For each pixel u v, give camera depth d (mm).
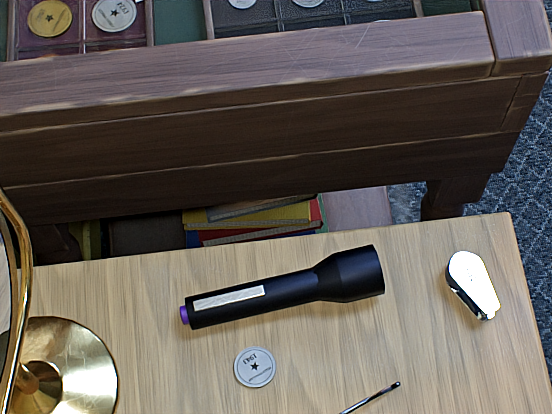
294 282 695
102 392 683
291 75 680
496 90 724
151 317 715
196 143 744
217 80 679
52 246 914
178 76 680
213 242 1237
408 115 744
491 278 725
